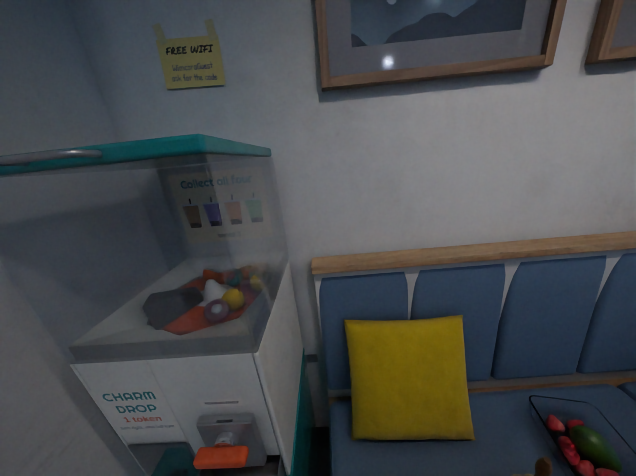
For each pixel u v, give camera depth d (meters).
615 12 0.471
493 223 0.675
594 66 0.531
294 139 0.594
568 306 0.693
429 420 0.612
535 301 0.690
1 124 0.374
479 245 0.670
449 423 0.613
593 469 0.533
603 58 0.501
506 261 0.654
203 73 0.539
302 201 0.654
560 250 0.613
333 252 0.713
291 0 0.491
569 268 0.658
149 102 0.564
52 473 0.401
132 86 0.551
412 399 0.613
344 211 0.664
